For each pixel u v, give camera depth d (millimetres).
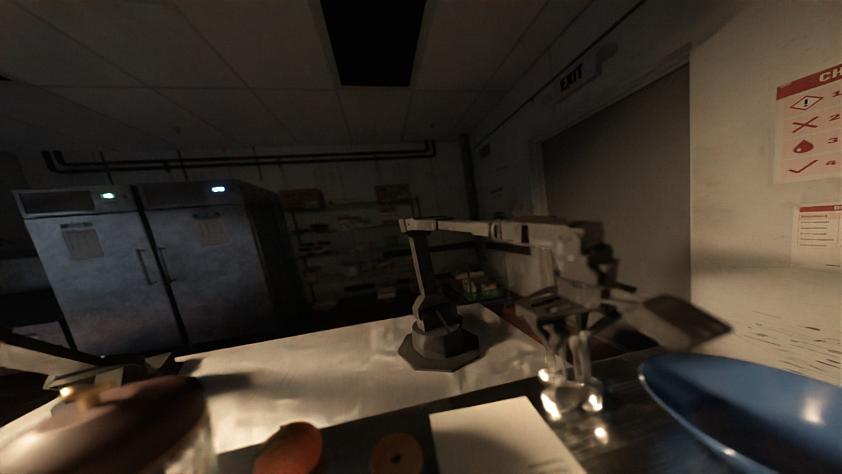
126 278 1771
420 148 2919
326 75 1531
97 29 1072
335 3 1062
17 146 2040
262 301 1977
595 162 1439
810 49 656
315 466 258
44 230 1646
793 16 671
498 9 1173
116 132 1974
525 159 1910
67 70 1285
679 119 1026
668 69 1008
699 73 872
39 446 145
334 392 442
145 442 161
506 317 2102
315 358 573
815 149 677
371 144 2800
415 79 1662
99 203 1695
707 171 902
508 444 260
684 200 1063
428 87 1775
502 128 2132
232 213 1863
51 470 136
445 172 3014
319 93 1716
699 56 864
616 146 1302
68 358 346
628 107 1208
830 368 725
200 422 200
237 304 1942
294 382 485
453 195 3069
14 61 1195
